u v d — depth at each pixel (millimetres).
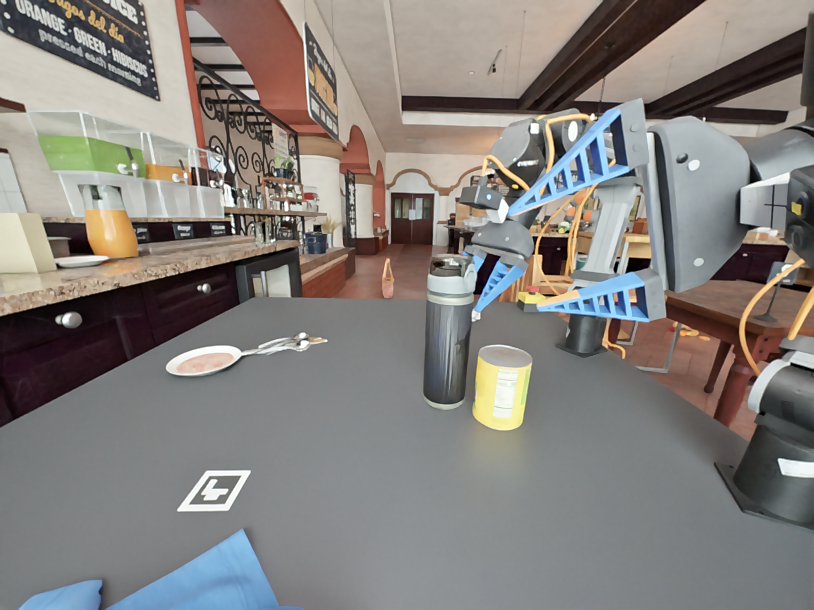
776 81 5505
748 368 1087
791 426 295
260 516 298
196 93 1692
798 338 317
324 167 4776
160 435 403
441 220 12547
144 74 1378
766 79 5565
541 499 325
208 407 465
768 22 4268
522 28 4703
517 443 407
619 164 202
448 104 7507
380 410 471
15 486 318
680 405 501
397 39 5100
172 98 1562
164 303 878
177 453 373
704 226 192
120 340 749
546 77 5846
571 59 5111
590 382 568
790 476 292
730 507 317
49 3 998
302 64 3509
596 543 280
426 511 309
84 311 656
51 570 244
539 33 4814
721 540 283
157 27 1449
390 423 441
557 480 349
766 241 4156
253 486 331
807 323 1025
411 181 12274
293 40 3165
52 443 381
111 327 723
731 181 178
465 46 5255
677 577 252
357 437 411
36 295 537
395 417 455
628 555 270
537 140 388
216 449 382
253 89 5326
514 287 1464
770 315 1053
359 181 8436
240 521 292
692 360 2464
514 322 898
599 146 189
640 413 477
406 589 242
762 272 4367
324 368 597
